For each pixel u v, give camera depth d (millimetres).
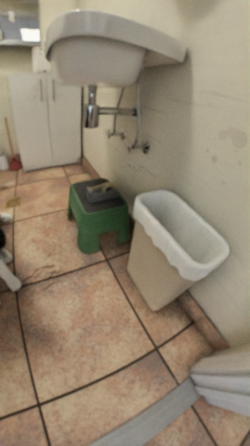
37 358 400
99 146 1039
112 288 650
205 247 420
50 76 882
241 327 360
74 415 292
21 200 1010
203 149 385
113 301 606
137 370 416
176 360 443
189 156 435
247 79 222
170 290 422
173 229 526
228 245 360
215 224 410
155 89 461
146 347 478
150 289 537
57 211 972
